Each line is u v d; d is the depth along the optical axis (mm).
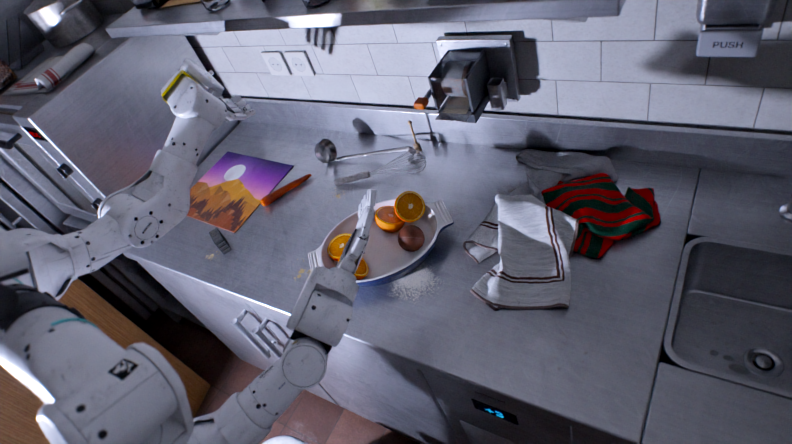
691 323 1055
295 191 1502
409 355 1017
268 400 817
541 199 1146
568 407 856
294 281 1255
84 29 1668
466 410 1141
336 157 1542
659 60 999
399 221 1221
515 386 909
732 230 981
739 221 989
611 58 1045
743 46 811
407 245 1153
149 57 1568
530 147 1301
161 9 1353
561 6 739
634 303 944
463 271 1116
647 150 1136
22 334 625
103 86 1466
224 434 806
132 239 996
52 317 647
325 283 861
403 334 1055
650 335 894
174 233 1549
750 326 1013
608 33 1008
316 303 835
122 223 979
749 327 1012
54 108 1366
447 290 1095
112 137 1516
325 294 914
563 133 1216
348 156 1516
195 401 2153
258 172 1628
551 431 978
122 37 1536
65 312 675
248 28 1113
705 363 993
